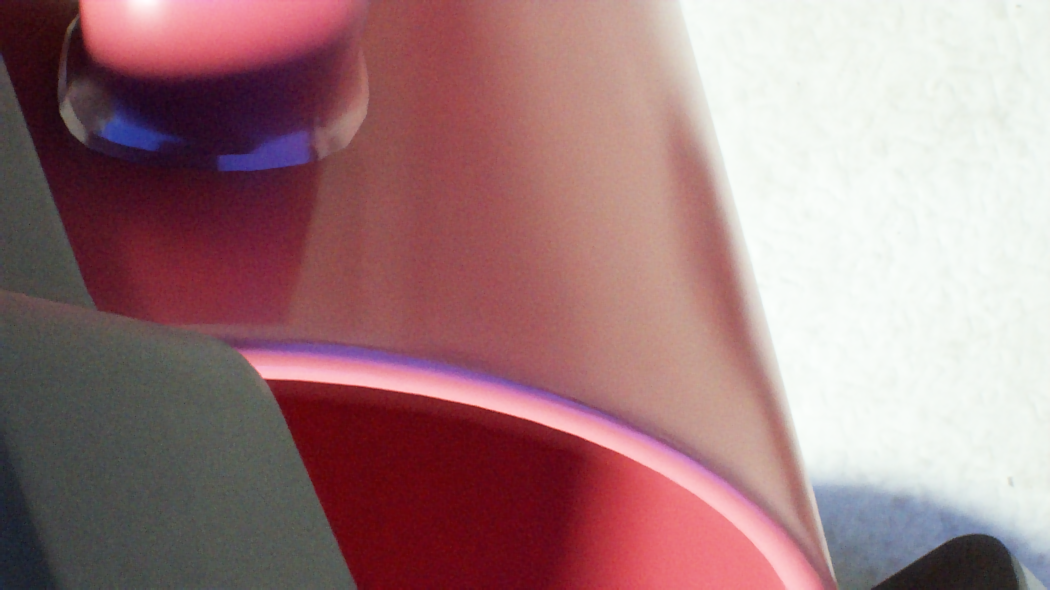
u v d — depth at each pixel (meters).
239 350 0.092
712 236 0.121
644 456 0.101
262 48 0.094
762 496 0.106
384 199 0.100
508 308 0.099
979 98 0.464
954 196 0.475
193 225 0.096
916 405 0.502
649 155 0.118
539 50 0.116
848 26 0.455
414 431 0.182
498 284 0.100
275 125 0.099
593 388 0.099
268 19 0.093
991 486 0.514
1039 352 0.495
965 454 0.509
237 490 0.053
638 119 0.120
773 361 0.123
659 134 0.122
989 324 0.491
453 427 0.180
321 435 0.185
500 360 0.096
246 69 0.095
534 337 0.098
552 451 0.170
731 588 0.140
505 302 0.099
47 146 0.100
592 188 0.110
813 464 0.509
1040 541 0.522
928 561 0.139
